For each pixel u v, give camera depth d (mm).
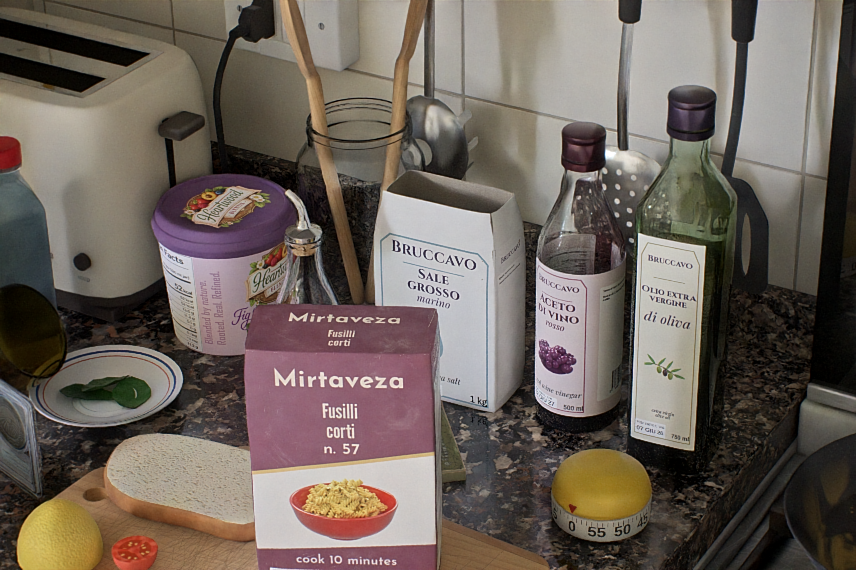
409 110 1667
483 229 1499
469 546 1397
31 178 1653
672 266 1414
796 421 1591
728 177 1527
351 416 1285
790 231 1608
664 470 1500
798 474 1457
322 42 1730
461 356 1556
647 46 1603
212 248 1589
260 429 1295
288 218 1623
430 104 1656
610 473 1421
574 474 1425
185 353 1653
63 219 1656
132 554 1369
